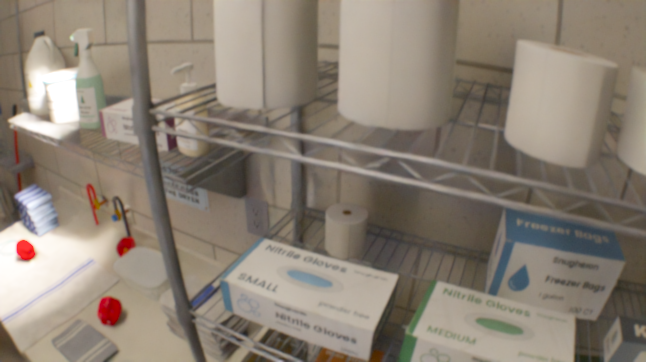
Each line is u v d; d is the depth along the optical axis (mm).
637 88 290
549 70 288
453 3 336
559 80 283
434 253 836
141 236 1328
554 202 670
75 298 1028
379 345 1026
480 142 701
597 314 527
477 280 812
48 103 956
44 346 826
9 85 1597
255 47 400
